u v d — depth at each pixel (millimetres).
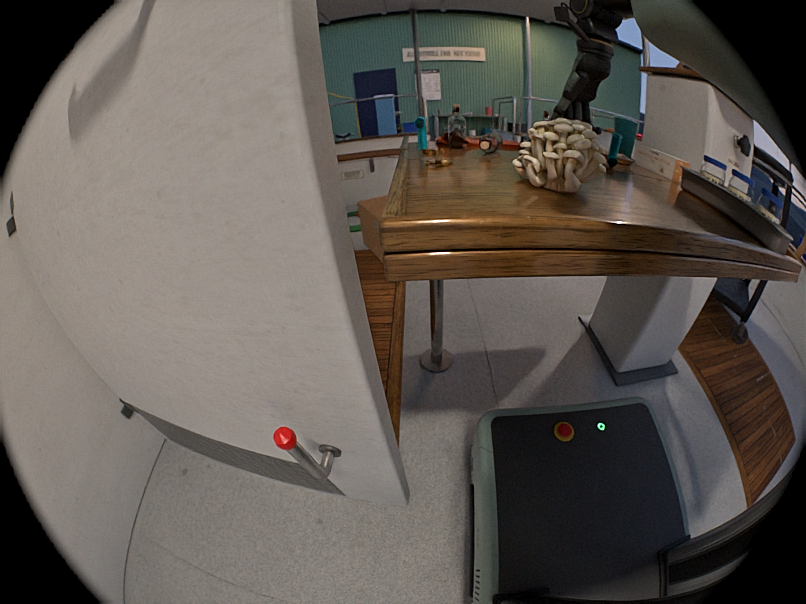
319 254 166
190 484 653
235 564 474
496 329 1141
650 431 453
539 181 269
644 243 151
